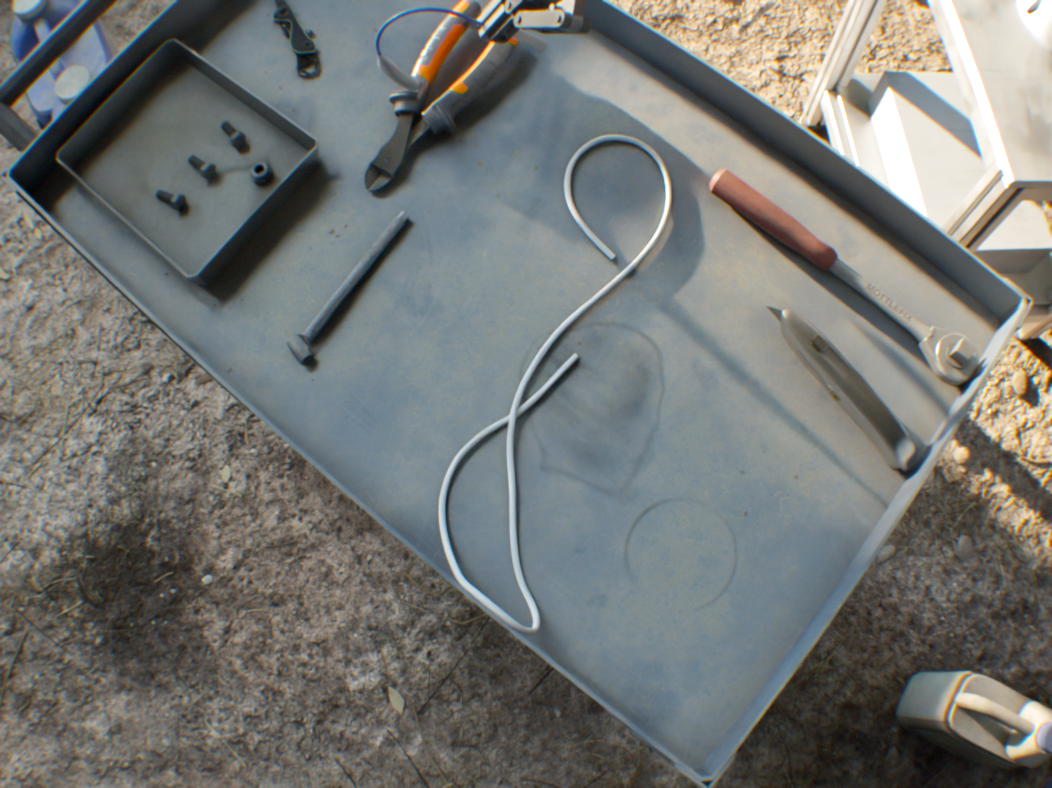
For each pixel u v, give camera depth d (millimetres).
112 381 1529
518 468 672
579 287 706
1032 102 952
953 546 1438
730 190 702
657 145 737
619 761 1366
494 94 751
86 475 1487
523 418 682
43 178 738
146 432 1505
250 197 727
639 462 672
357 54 765
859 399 650
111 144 745
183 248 717
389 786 1359
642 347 694
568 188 721
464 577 653
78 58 1402
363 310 704
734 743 581
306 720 1386
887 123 1405
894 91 1371
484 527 662
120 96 736
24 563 1449
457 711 1388
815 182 728
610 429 679
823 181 726
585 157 735
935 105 1366
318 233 721
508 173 732
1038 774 1336
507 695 1394
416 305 705
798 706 1381
